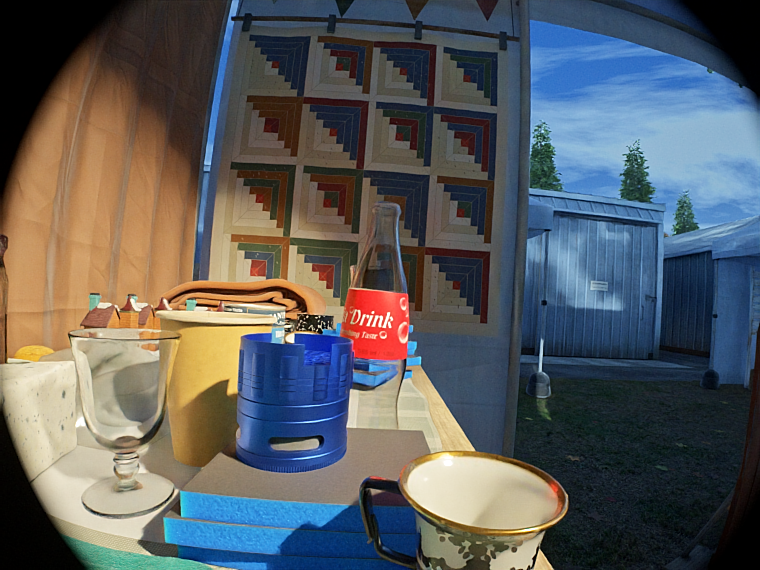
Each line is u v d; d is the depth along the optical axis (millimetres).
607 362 7025
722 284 4539
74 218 613
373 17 1196
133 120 739
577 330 7602
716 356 4521
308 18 1103
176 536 142
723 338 4534
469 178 1131
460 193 1127
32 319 503
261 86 1099
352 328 275
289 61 1104
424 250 1120
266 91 1100
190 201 1054
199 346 235
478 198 1133
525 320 7650
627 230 7692
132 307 510
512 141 1223
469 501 143
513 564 101
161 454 256
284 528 146
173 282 950
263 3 1172
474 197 1132
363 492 127
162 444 274
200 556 149
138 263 801
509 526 134
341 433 193
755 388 841
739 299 4573
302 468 175
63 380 224
